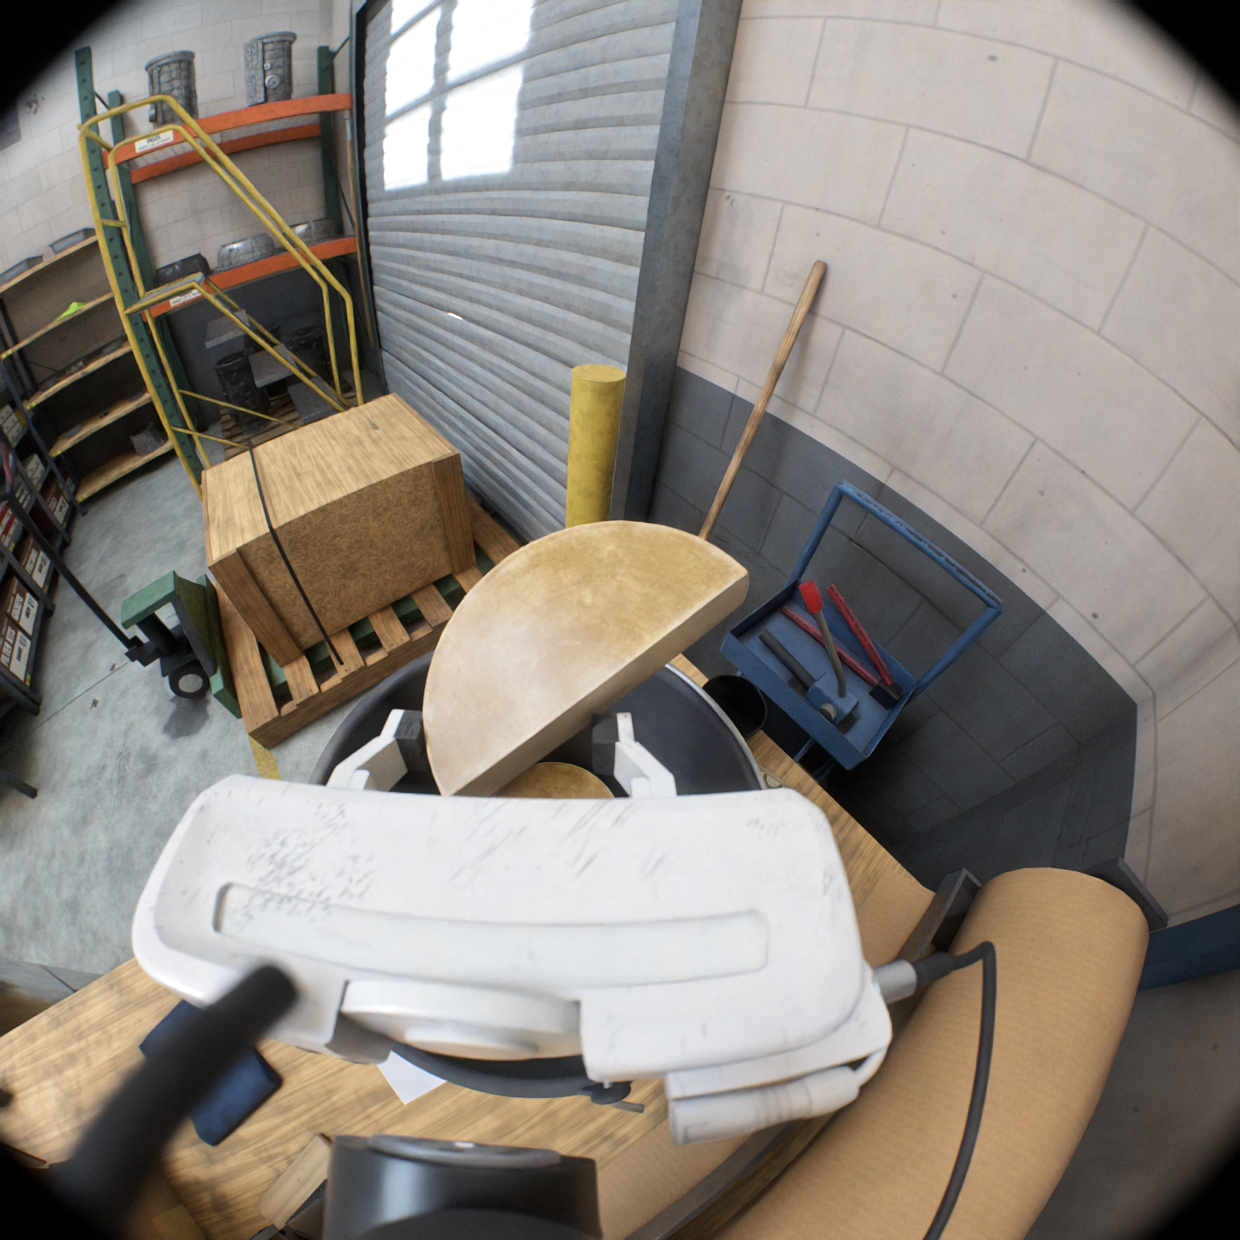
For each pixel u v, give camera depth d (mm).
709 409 1057
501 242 1162
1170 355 296
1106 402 414
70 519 1852
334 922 86
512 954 87
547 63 643
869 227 551
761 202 654
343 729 265
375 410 1498
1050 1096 119
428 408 2252
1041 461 547
